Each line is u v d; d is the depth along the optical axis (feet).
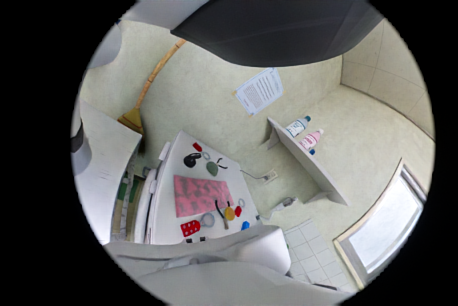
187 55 0.656
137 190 1.130
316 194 1.260
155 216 0.304
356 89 1.540
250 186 2.063
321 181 1.038
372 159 0.838
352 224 0.596
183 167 0.861
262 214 1.549
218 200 0.994
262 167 2.185
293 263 0.666
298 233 1.008
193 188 0.800
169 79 0.740
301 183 1.525
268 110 1.839
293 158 1.890
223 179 1.419
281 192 1.635
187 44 0.554
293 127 1.682
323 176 0.878
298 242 0.902
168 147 1.024
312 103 2.221
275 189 1.733
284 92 1.644
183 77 0.827
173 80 0.779
